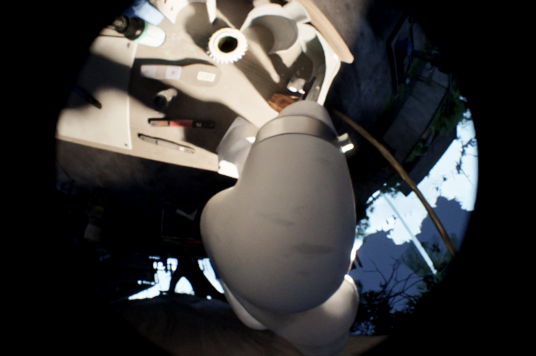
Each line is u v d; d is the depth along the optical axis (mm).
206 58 167
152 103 135
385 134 2035
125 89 110
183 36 107
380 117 1754
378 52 669
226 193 77
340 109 1341
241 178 64
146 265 3429
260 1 89
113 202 898
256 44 174
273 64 222
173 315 520
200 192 1649
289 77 257
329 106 1266
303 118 69
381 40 510
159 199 1437
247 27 137
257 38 163
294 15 79
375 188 2185
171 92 166
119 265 1265
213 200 82
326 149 54
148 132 219
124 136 175
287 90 285
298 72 250
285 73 247
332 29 125
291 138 59
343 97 1201
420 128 1141
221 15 100
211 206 75
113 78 73
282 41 152
